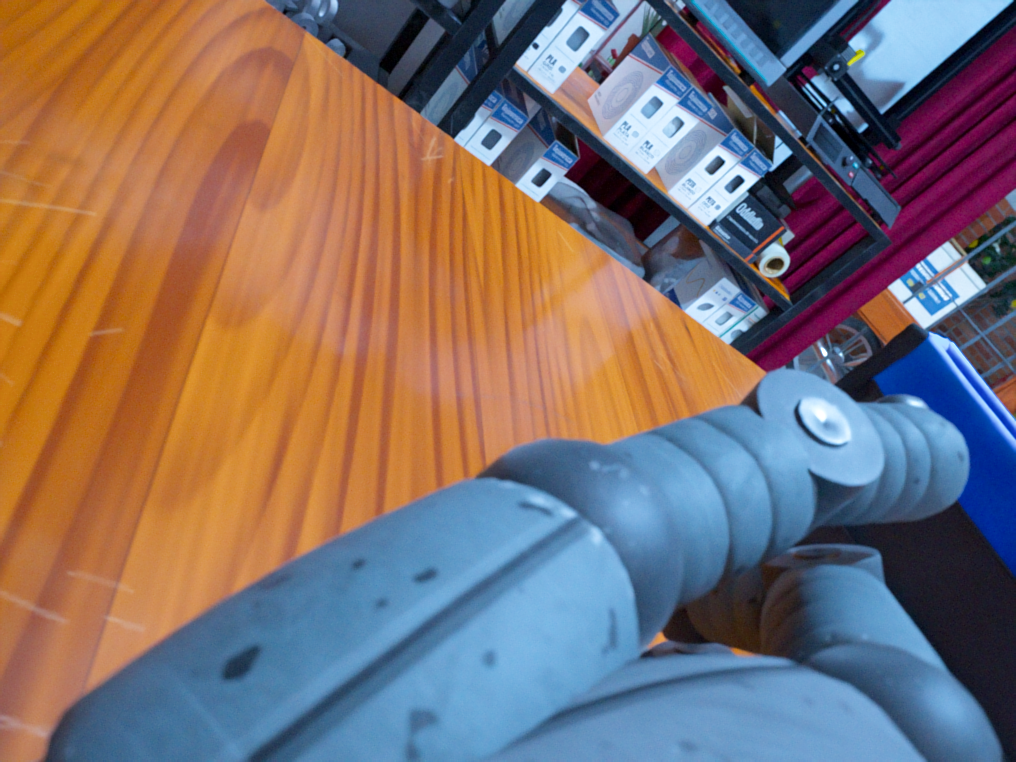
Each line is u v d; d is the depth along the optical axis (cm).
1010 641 30.7
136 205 22.9
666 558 5.3
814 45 176.9
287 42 38.1
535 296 39.5
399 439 24.7
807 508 6.4
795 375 7.3
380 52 217.8
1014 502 30.9
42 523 15.2
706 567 5.8
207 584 16.9
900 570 33.2
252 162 28.9
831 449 6.7
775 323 202.3
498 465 5.6
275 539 18.9
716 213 181.0
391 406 25.5
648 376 43.6
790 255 241.5
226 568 17.4
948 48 219.4
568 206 209.0
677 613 9.9
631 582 5.0
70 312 18.8
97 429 17.4
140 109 26.1
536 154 169.7
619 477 5.4
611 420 36.5
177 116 27.4
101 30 27.4
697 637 9.7
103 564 15.5
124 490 16.9
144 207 23.1
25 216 19.7
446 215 38.2
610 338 43.2
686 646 10.9
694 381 48.6
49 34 25.1
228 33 34.2
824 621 5.7
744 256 189.3
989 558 31.1
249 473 19.6
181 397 19.6
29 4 25.4
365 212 32.6
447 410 27.6
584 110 169.3
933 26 220.1
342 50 169.9
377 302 28.8
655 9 141.9
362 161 35.5
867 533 34.1
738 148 169.4
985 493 31.6
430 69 148.4
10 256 18.6
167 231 23.2
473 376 30.3
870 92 232.1
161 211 23.6
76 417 17.2
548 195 206.1
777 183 181.3
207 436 19.4
